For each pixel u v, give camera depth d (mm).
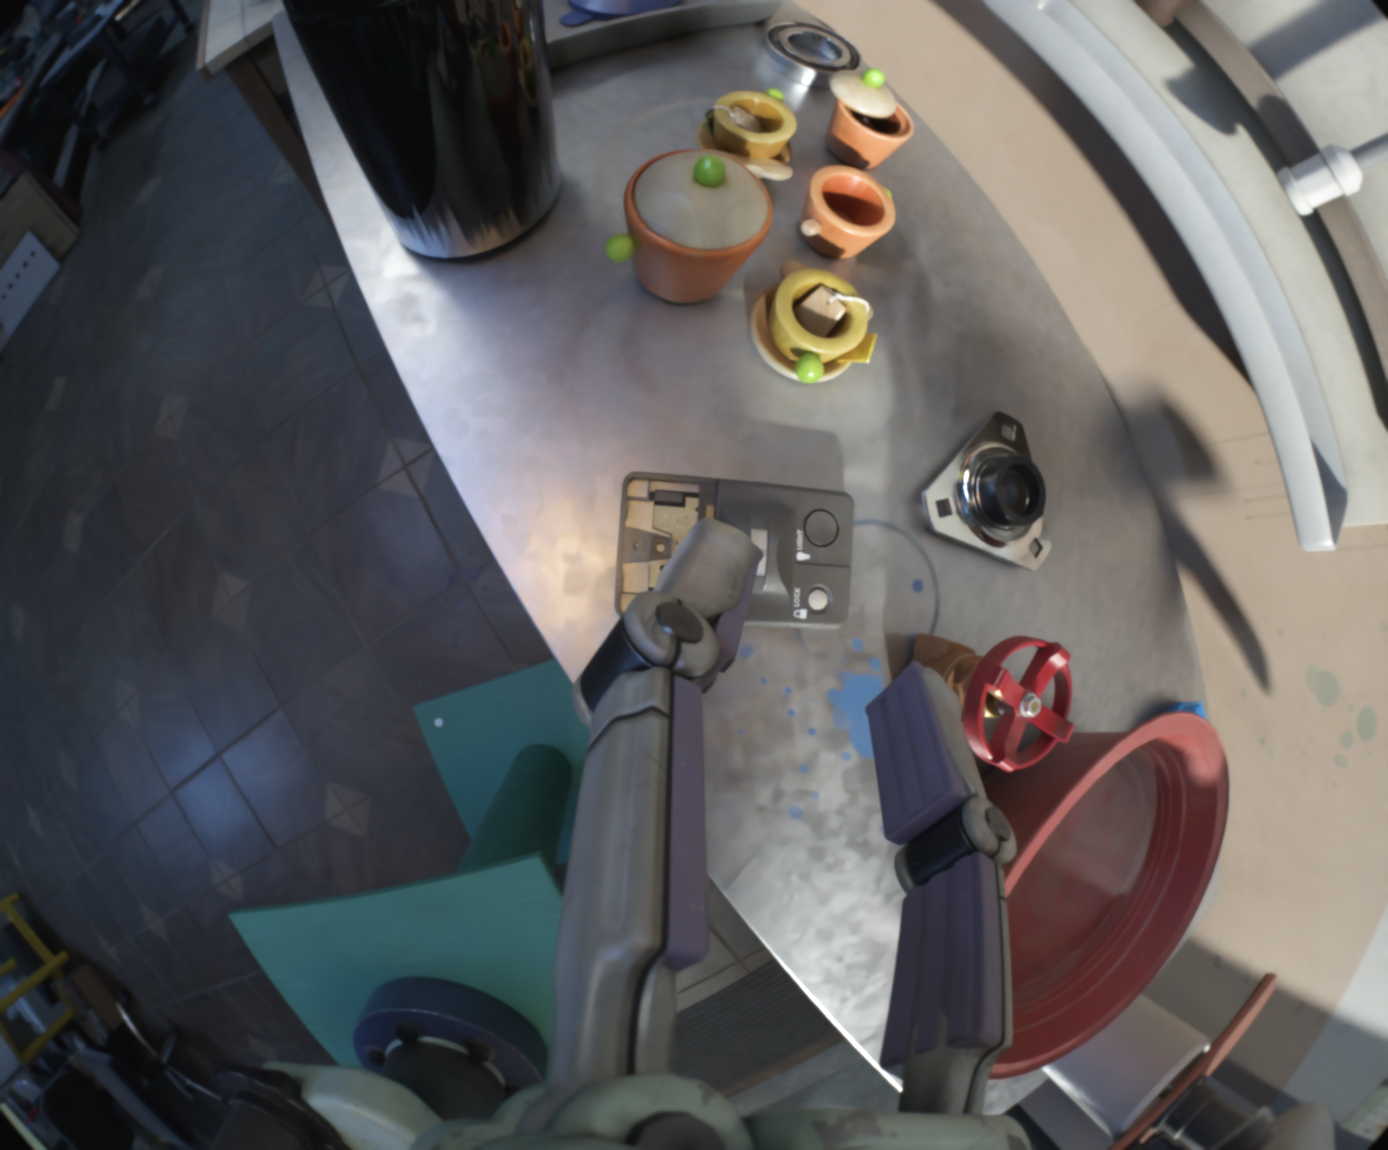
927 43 268
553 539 280
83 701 869
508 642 1107
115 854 859
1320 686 235
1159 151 145
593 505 283
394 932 327
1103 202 254
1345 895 187
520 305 278
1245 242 164
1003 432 325
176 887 910
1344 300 117
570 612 281
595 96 285
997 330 327
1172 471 332
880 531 308
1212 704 373
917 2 239
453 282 271
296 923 311
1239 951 362
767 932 295
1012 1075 219
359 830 1037
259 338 1004
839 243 284
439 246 248
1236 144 126
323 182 254
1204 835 259
